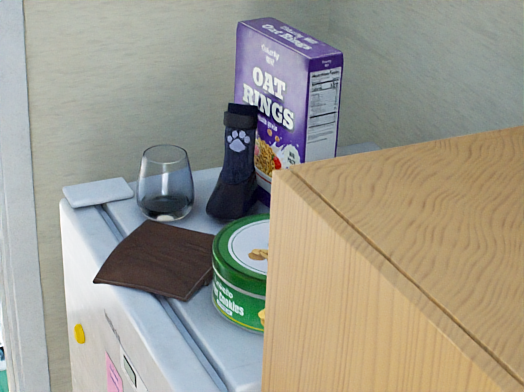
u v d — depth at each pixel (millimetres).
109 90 1844
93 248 1437
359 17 1874
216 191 1506
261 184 1554
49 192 1884
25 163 1819
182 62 1885
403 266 841
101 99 1845
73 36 1765
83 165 1890
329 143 1458
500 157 1042
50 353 2049
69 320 1653
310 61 1377
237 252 1283
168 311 1323
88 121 1854
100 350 1482
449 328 766
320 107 1419
